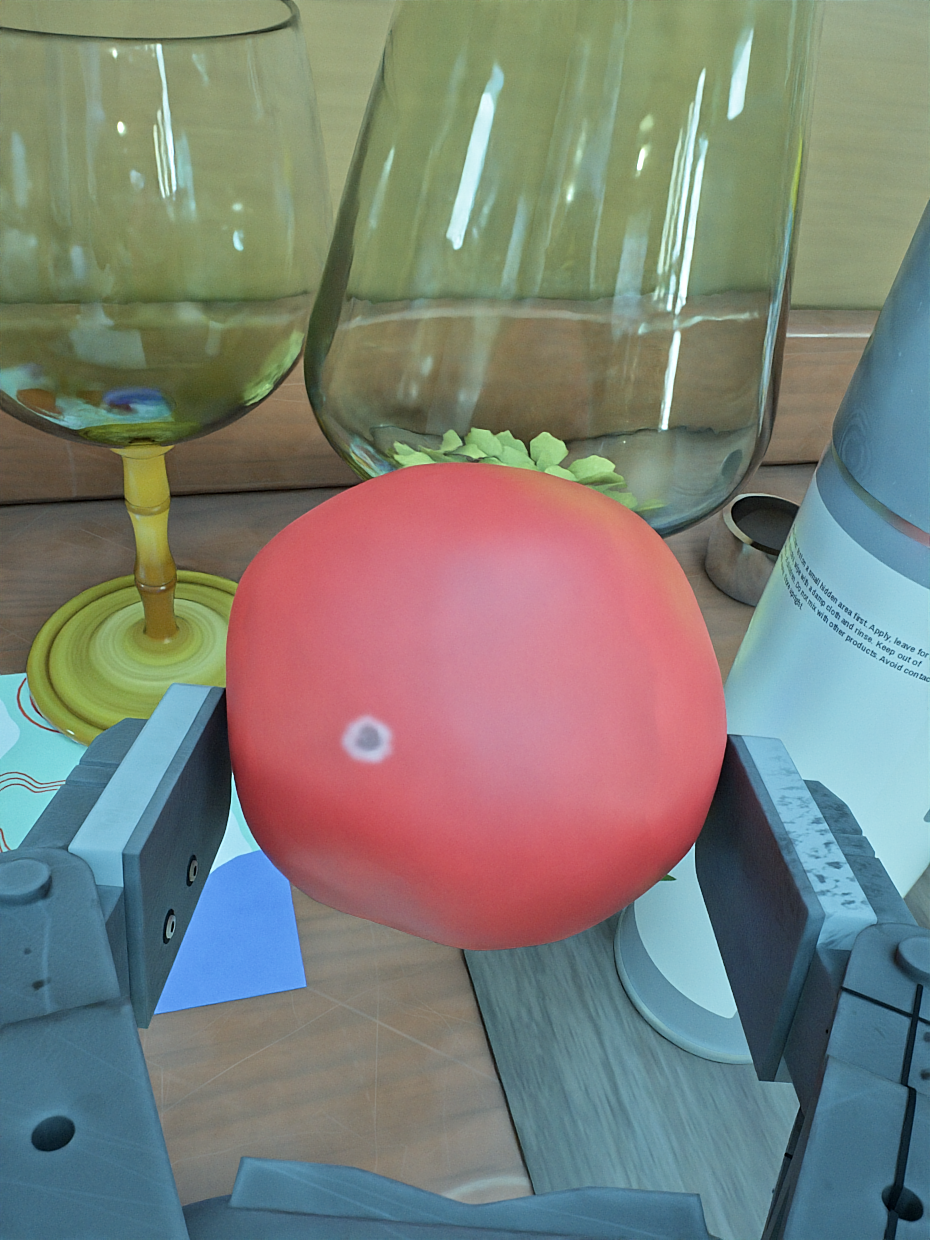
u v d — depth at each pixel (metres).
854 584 0.163
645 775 0.102
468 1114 0.236
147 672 0.313
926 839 0.190
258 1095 0.234
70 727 0.299
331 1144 0.227
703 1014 0.241
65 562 0.367
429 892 0.100
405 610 0.099
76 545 0.375
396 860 0.099
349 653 0.099
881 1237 0.056
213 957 0.258
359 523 0.105
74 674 0.314
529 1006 0.257
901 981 0.083
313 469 0.411
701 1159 0.233
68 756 0.300
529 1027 0.253
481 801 0.096
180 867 0.108
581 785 0.098
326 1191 0.063
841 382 0.455
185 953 0.258
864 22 0.369
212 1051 0.240
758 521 0.418
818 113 0.389
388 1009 0.254
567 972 0.266
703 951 0.229
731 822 0.119
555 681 0.098
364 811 0.099
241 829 0.289
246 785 0.109
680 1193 0.065
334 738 0.100
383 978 0.260
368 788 0.098
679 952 0.237
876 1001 0.081
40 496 0.385
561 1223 0.063
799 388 0.451
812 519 0.172
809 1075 0.092
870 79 0.385
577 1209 0.064
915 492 0.148
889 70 0.385
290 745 0.103
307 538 0.108
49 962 0.077
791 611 0.179
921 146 0.411
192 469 0.396
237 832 0.288
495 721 0.097
